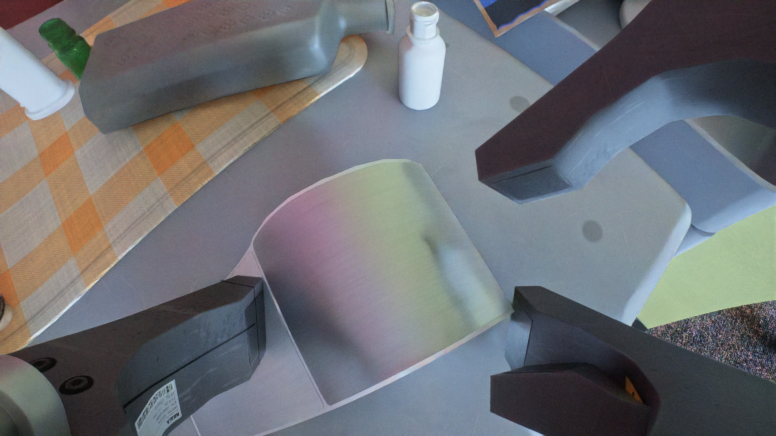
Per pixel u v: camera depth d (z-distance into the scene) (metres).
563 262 0.164
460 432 0.136
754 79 0.058
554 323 0.091
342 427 0.139
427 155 0.188
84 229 0.175
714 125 0.254
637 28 0.072
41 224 0.177
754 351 0.913
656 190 0.176
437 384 0.145
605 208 0.173
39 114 0.208
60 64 0.235
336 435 0.137
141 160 0.191
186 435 0.136
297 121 0.199
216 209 0.180
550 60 0.258
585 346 0.081
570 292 0.158
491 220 0.173
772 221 0.446
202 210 0.180
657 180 0.179
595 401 0.062
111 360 0.058
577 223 0.171
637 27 0.072
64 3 0.276
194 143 0.194
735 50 0.057
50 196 0.185
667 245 0.165
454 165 0.185
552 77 0.268
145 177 0.186
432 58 0.165
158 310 0.083
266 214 0.178
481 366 0.147
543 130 0.085
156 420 0.066
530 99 0.201
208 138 0.194
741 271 0.536
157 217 0.176
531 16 0.237
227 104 0.203
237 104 0.203
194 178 0.185
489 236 0.170
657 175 0.182
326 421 0.140
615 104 0.075
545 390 0.070
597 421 0.061
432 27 0.154
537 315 0.096
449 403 0.142
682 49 0.064
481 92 0.203
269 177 0.186
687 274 0.655
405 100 0.195
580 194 0.177
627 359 0.068
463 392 0.143
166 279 0.166
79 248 0.170
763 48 0.054
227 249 0.171
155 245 0.173
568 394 0.067
